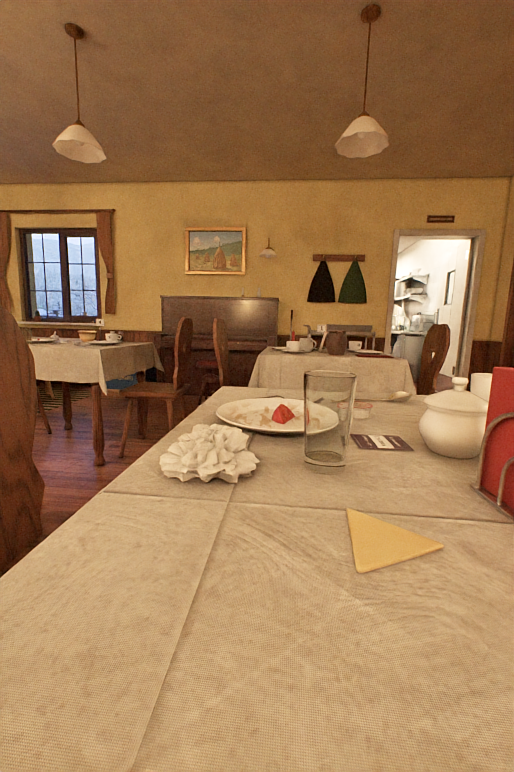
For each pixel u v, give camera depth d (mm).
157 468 392
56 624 188
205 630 186
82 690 154
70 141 2304
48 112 3026
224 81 2581
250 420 564
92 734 138
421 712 149
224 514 301
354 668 168
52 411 3505
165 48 2285
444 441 437
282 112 2936
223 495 334
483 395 706
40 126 3249
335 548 259
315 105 2832
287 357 1936
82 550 249
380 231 4279
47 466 2189
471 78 2482
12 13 2054
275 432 481
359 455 449
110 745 135
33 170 4213
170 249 4574
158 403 3977
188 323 2396
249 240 4454
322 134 3255
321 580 225
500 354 4085
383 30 2102
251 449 460
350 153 2235
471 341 4354
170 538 265
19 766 128
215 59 2369
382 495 343
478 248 4185
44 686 156
